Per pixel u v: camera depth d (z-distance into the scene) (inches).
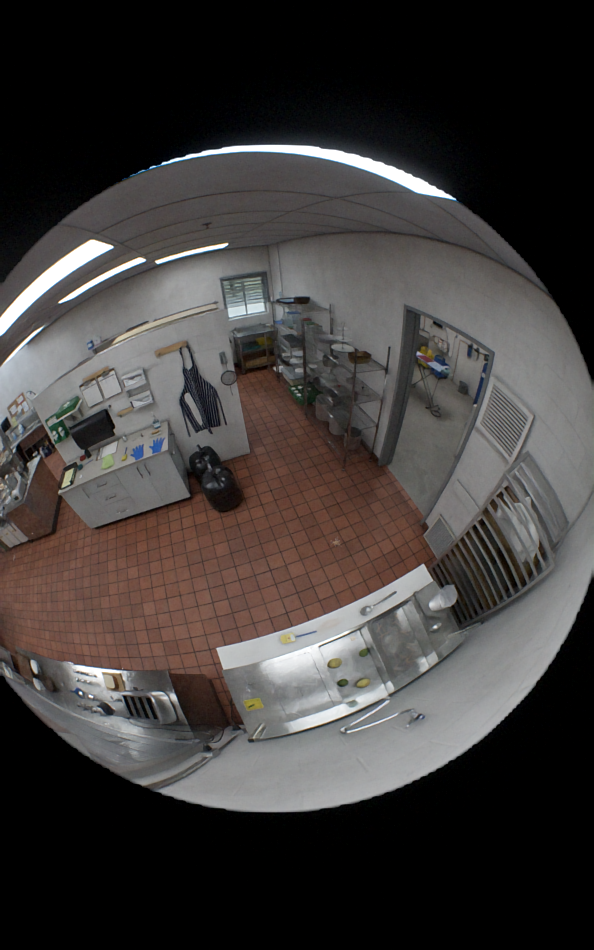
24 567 95.93
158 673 44.02
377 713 29.33
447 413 157.40
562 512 23.46
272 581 95.74
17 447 144.78
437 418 153.54
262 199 24.84
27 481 98.72
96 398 87.80
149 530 115.01
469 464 67.05
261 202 27.19
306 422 156.90
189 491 123.12
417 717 16.25
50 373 143.91
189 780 8.00
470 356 153.85
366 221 38.01
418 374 198.33
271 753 22.81
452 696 16.87
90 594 91.04
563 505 24.85
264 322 197.35
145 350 84.47
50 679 29.18
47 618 76.14
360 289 84.28
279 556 102.63
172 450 108.23
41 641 63.81
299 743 26.27
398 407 101.86
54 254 9.56
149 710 30.87
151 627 83.16
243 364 210.10
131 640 78.11
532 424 34.97
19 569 94.01
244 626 84.17
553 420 25.53
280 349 216.70
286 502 119.82
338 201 23.38
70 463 101.38
